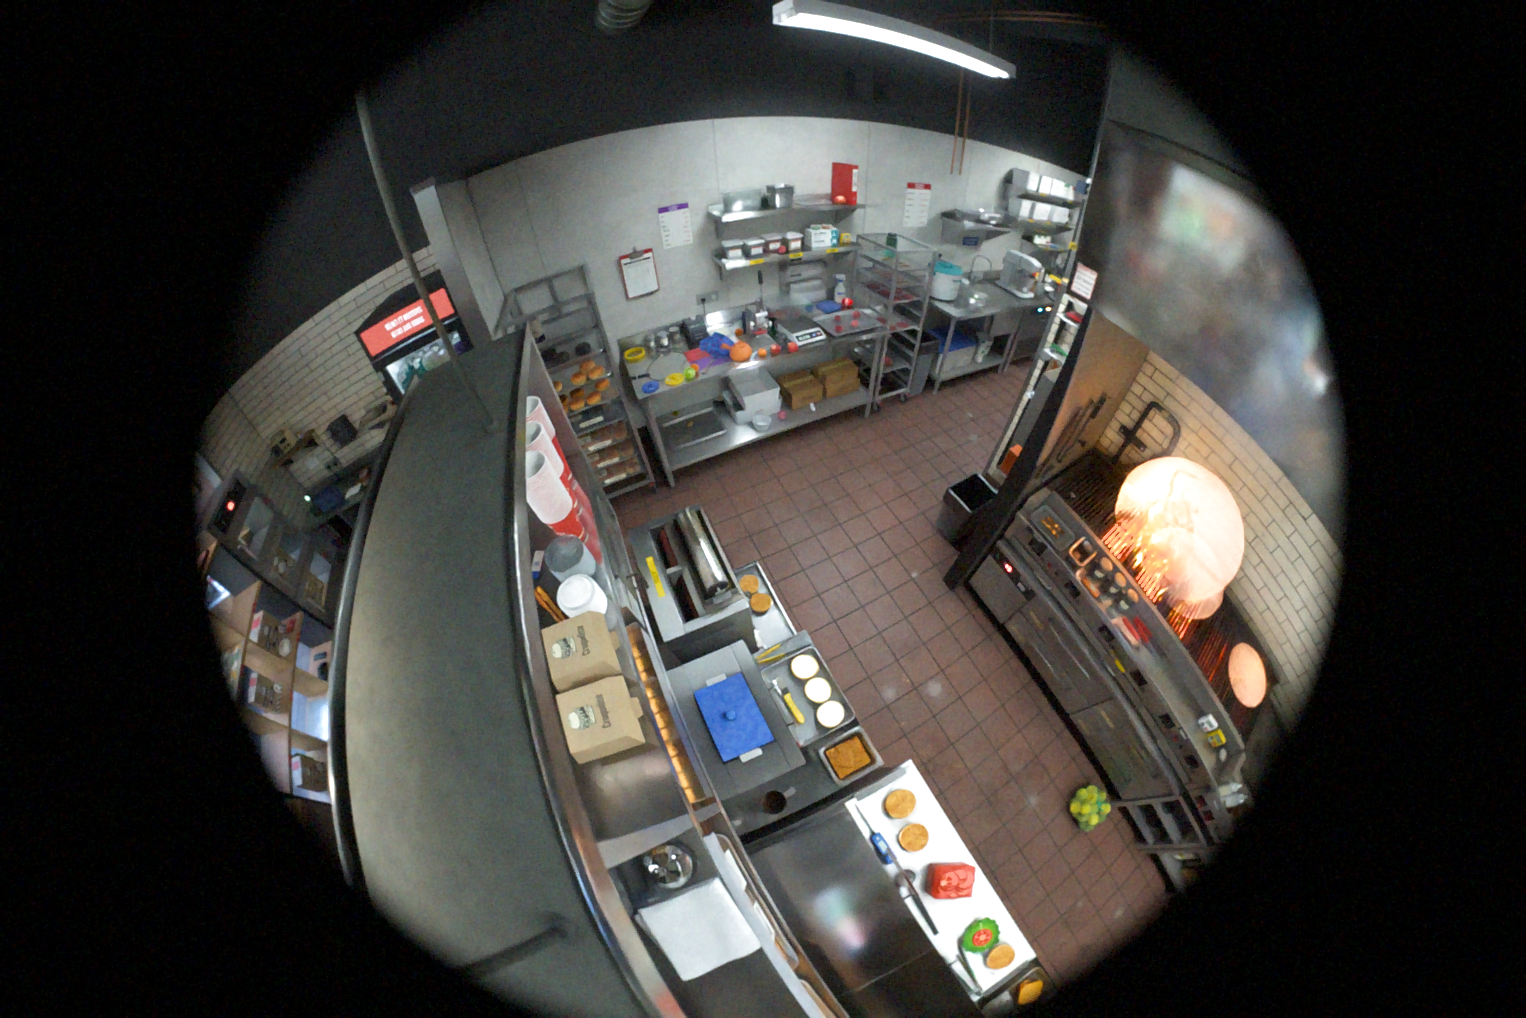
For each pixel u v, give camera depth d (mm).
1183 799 843
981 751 1725
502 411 564
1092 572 1446
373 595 342
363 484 1918
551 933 140
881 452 3211
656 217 2132
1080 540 1503
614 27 1023
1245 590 1048
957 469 3075
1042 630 1754
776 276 2831
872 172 2430
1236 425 997
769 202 2251
